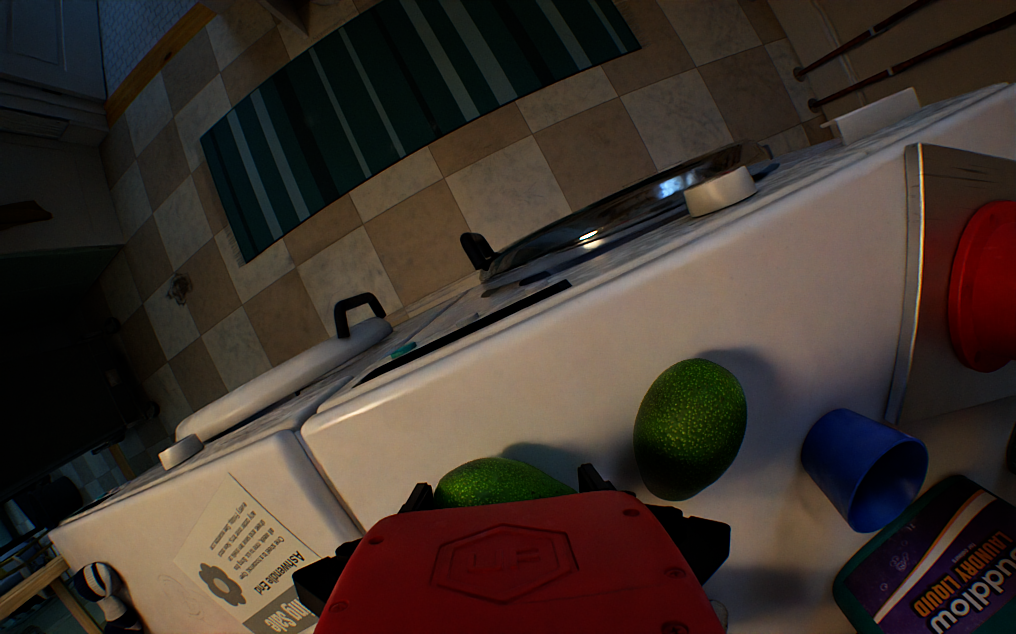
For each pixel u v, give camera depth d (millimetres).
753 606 230
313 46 1085
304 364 530
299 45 1093
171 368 1403
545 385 210
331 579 116
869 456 142
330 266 1232
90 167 1191
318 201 1188
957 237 149
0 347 1098
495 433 218
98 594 308
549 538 101
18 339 1202
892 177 162
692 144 1043
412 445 225
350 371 465
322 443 233
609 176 1093
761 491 210
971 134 144
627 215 367
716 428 145
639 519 104
